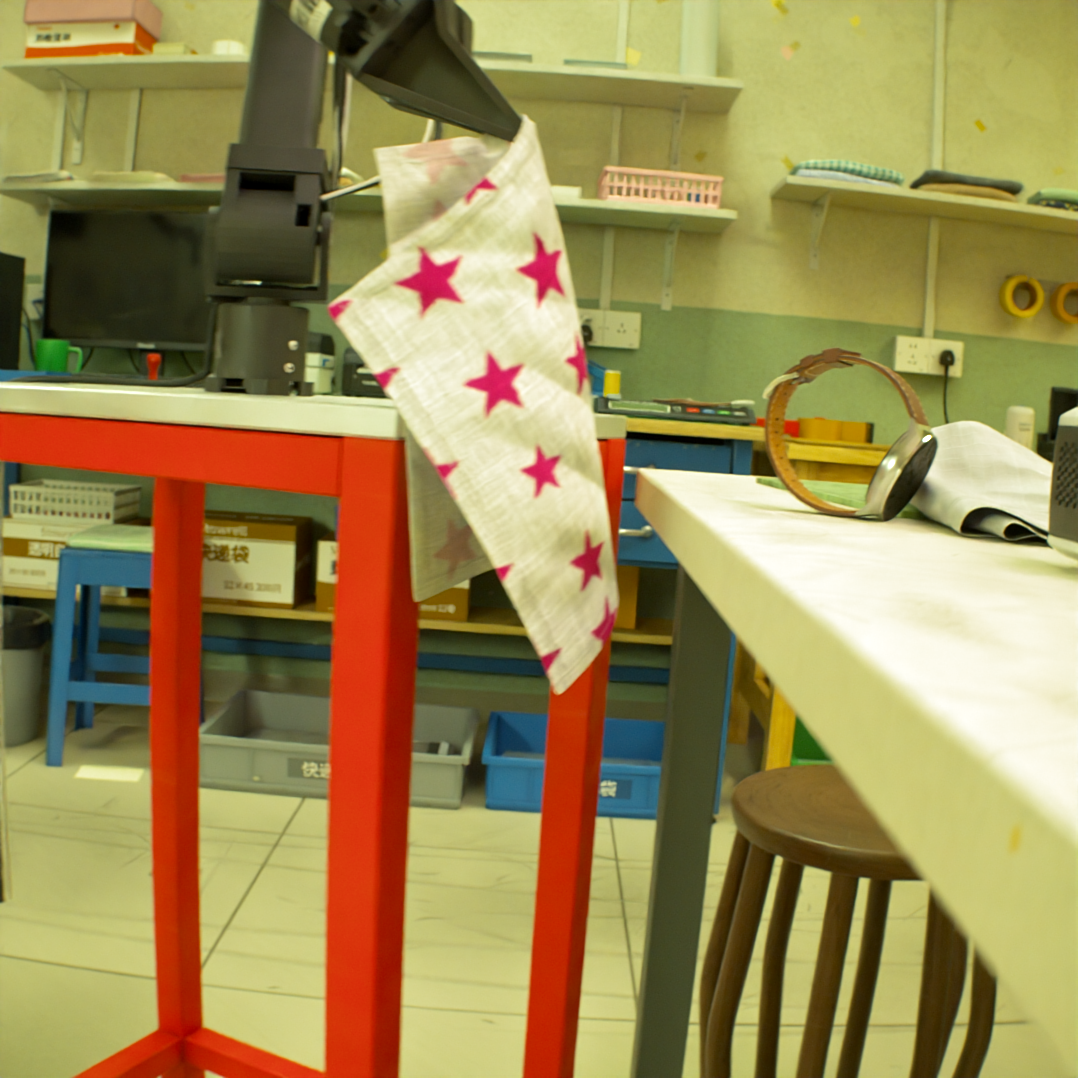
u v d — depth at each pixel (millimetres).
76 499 2987
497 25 2847
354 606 602
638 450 2297
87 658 2659
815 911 1959
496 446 550
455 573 619
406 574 606
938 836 180
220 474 633
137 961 1604
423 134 2879
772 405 570
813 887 2065
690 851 838
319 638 3021
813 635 279
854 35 2839
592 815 888
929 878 182
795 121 2867
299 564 2784
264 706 2737
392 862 622
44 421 686
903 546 442
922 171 2877
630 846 2232
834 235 2898
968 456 574
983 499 552
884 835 1041
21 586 2741
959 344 2890
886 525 528
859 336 2926
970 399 2940
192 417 636
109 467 666
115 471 665
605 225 2888
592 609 589
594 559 586
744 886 1093
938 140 2854
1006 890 150
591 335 2876
